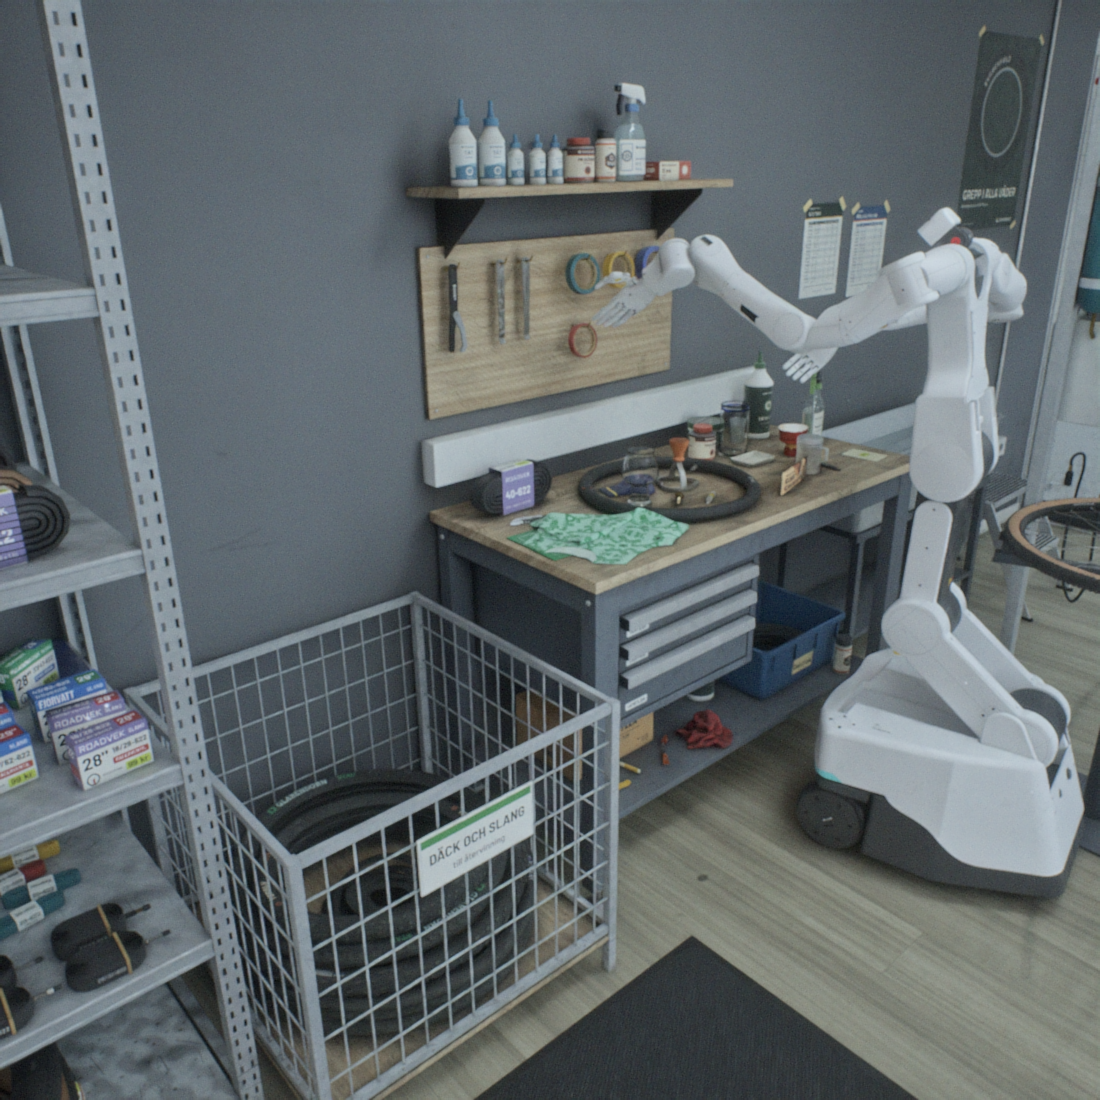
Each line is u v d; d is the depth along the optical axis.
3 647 1.857
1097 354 2.731
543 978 2.044
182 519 2.024
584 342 2.621
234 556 2.126
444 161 2.205
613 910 2.139
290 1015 1.715
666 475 2.673
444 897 1.902
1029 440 4.798
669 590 2.241
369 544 2.354
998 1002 2.108
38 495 1.313
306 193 2.011
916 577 2.397
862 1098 1.890
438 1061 1.987
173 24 1.760
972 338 2.164
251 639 2.210
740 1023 2.056
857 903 2.391
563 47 2.335
